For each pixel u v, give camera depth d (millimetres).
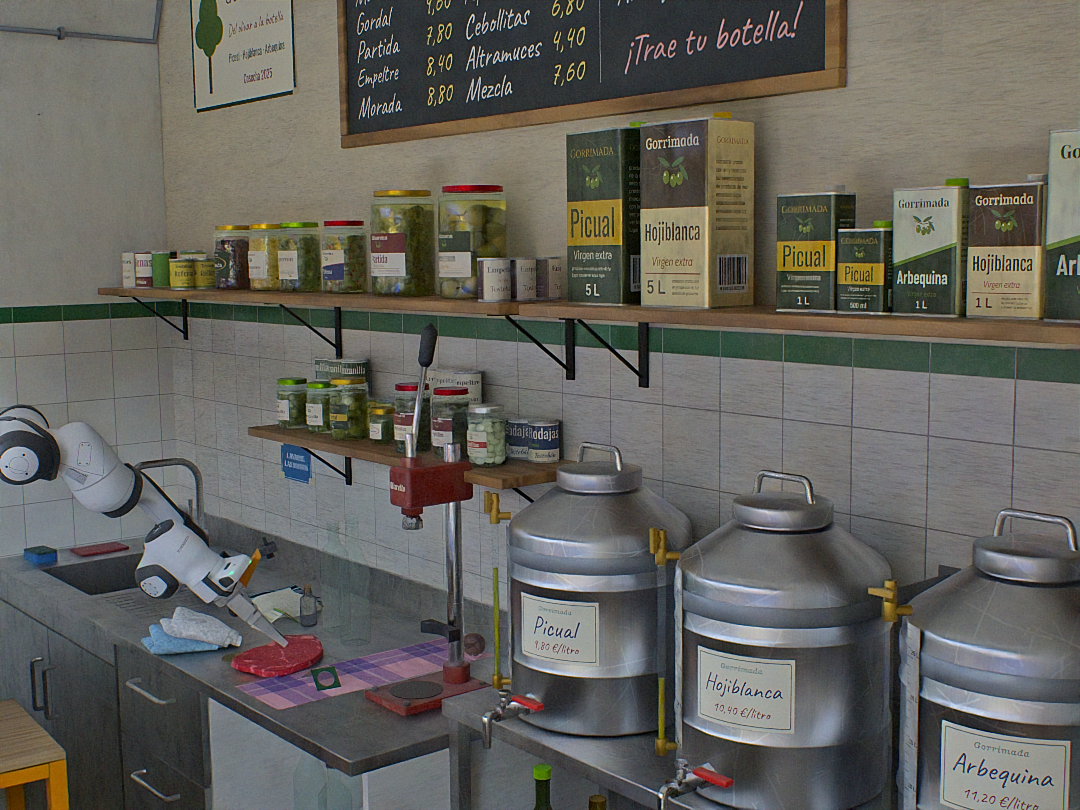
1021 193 1809
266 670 2861
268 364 3826
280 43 3610
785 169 2314
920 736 1730
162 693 3059
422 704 2636
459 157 3039
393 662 2955
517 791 2645
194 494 4289
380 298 2908
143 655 3088
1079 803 1620
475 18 2925
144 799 3202
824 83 2205
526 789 2659
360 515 3507
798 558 1965
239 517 4054
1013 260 1827
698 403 2522
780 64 2284
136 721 3197
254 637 3163
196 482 3944
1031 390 1989
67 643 3524
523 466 2749
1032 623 1638
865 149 2182
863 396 2226
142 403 4281
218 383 4086
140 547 4141
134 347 4248
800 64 2251
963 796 1673
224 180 3942
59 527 4145
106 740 3364
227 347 4017
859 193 2199
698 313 2158
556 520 2307
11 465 2466
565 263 2786
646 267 2335
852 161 2204
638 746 2255
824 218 2066
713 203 2217
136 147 4197
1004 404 2025
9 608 3882
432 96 3074
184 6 4047
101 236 4151
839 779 1971
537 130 2818
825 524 2026
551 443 2784
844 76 2191
